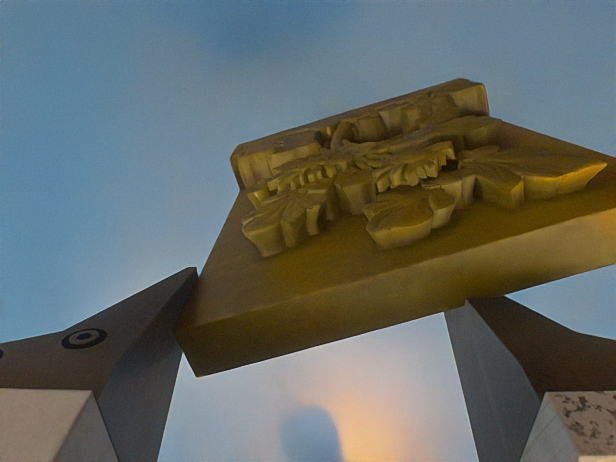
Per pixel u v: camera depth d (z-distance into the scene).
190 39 0.439
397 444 0.426
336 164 0.150
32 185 0.425
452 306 0.107
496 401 0.087
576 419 0.064
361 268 0.108
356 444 0.424
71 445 0.063
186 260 0.427
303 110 0.440
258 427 0.422
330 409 0.425
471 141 0.155
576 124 0.451
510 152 0.128
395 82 0.445
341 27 0.446
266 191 0.164
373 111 0.216
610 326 0.441
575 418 0.064
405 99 0.213
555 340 0.085
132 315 0.097
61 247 0.423
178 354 0.113
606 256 0.104
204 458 0.418
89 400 0.069
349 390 0.427
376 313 0.106
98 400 0.071
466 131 0.153
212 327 0.106
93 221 0.426
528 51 0.453
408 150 0.141
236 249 0.143
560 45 0.454
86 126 0.430
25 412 0.066
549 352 0.081
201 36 0.440
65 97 0.431
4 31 0.432
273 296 0.108
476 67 0.449
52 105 0.430
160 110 0.434
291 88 0.441
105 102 0.432
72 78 0.432
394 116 0.204
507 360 0.082
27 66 0.431
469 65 0.449
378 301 0.105
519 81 0.451
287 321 0.106
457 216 0.118
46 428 0.063
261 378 0.424
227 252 0.143
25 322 0.418
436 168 0.123
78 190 0.427
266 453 0.421
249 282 0.118
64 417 0.065
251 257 0.133
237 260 0.134
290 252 0.128
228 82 0.438
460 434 0.429
